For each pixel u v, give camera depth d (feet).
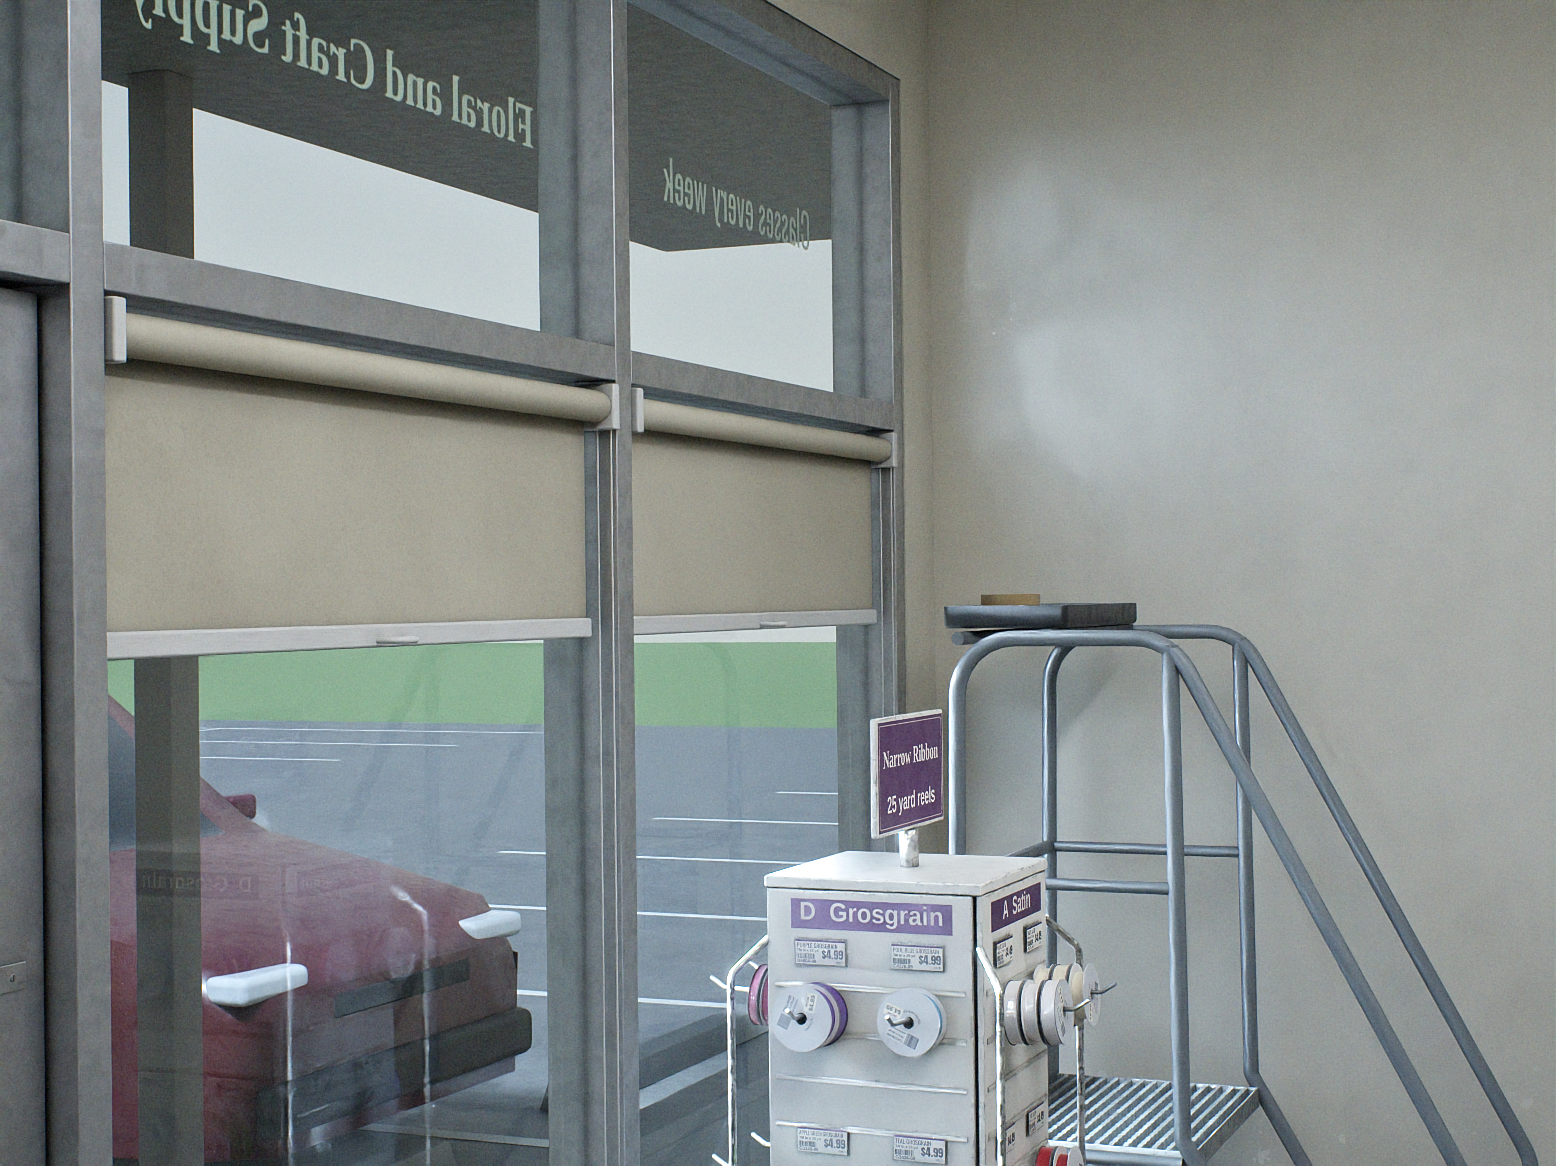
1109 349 13.247
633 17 14.988
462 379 8.675
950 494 13.627
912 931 8.661
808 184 21.178
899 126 13.231
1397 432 12.610
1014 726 13.471
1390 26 12.625
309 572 7.958
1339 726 12.733
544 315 10.019
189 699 16.451
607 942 9.897
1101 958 13.265
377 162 19.865
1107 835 13.251
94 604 6.751
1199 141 13.041
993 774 13.521
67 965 6.680
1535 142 12.326
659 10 11.025
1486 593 12.425
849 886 8.762
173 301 7.111
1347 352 12.716
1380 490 12.646
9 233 6.441
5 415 6.579
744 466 11.414
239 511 7.594
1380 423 12.646
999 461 13.507
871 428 12.918
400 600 8.492
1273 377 12.876
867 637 13.150
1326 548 12.761
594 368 9.696
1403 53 12.598
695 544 10.872
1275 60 12.872
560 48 9.988
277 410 7.797
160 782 16.294
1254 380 12.918
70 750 6.676
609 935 9.893
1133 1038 13.190
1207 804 13.022
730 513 11.250
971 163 13.576
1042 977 9.049
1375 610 12.656
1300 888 10.816
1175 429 13.095
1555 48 12.286
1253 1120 12.920
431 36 15.432
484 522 9.063
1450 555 12.499
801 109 17.896
